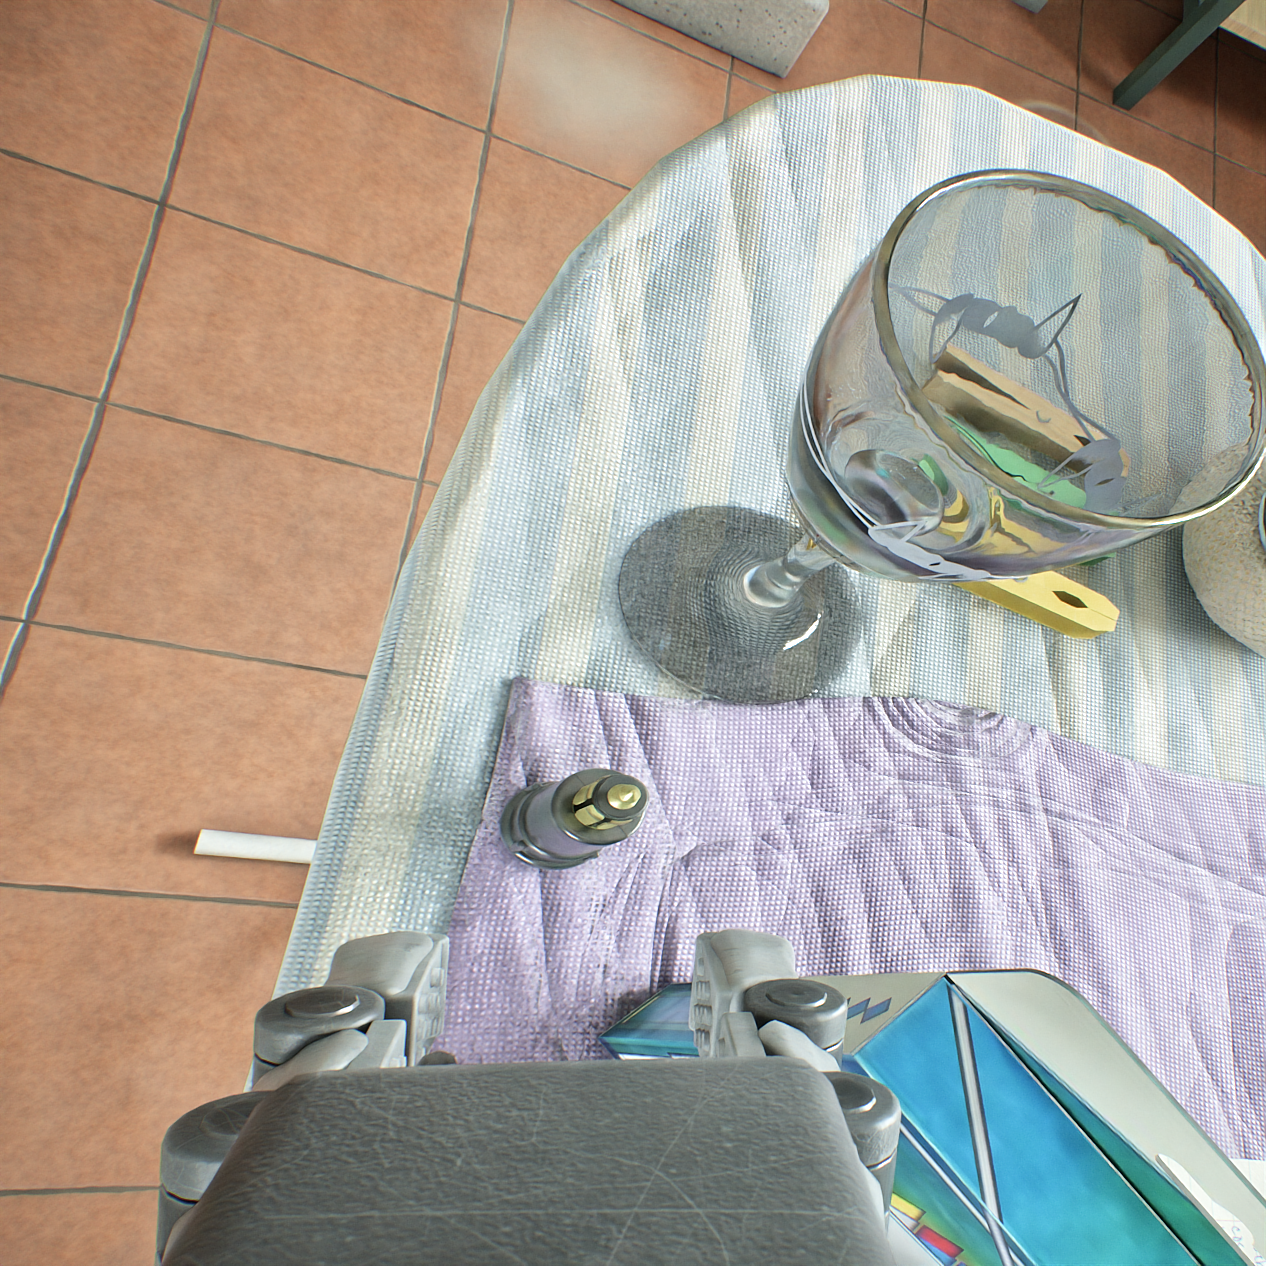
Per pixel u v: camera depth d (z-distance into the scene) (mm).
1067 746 365
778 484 349
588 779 257
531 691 296
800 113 393
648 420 336
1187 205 465
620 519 323
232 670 1106
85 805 1030
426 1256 57
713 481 339
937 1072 181
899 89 416
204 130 1252
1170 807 375
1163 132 1925
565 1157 65
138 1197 972
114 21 1247
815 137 393
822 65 1649
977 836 341
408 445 1241
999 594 366
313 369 1223
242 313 1211
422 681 287
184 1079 1004
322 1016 144
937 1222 197
